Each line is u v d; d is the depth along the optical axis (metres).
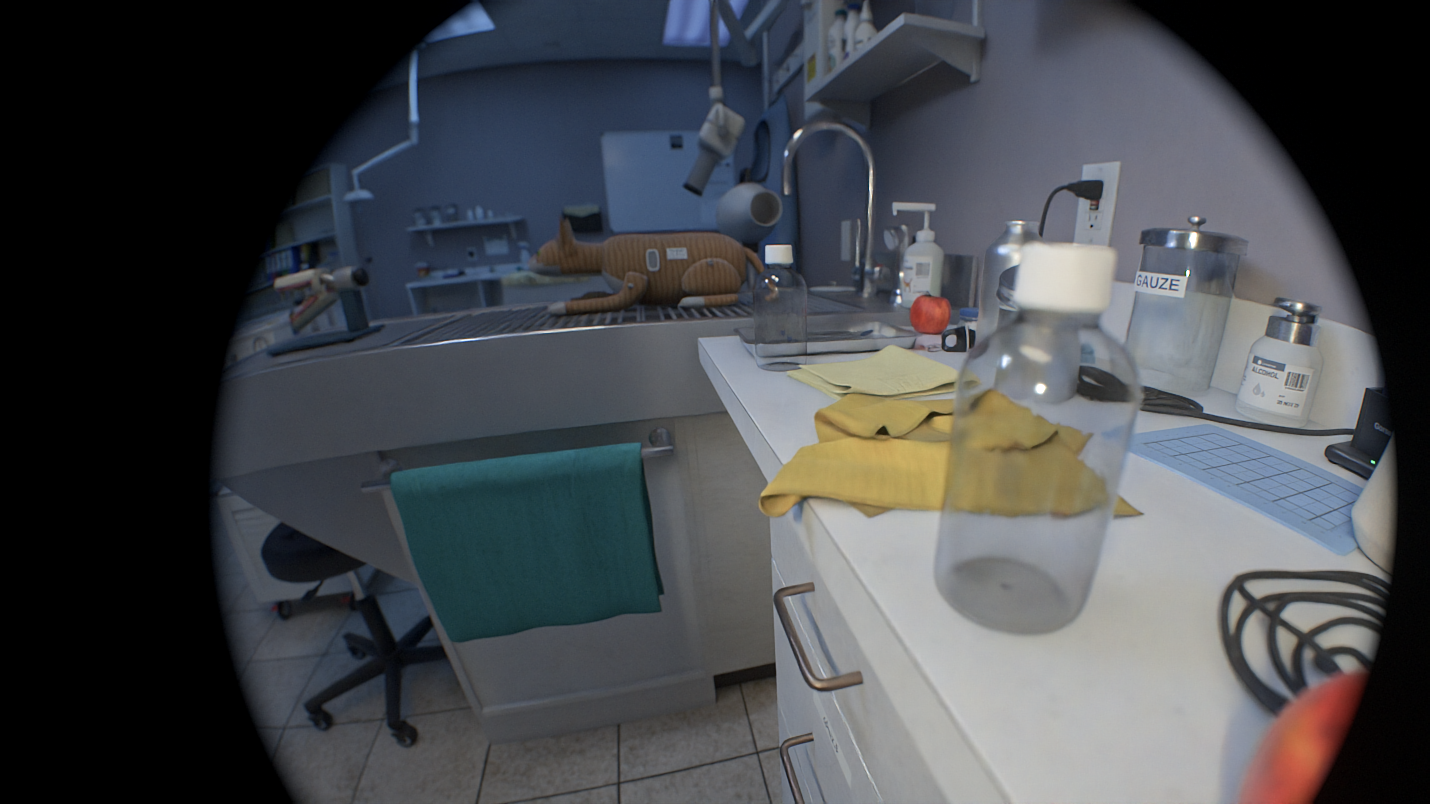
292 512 0.833
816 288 1.400
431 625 1.408
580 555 0.881
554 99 4.161
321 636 1.445
